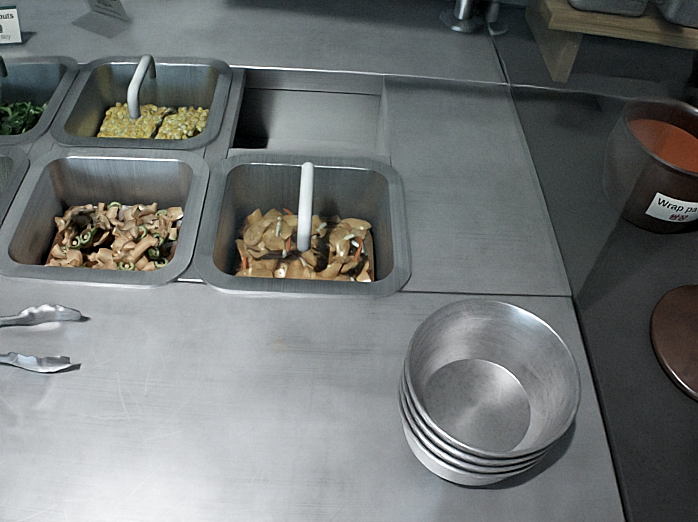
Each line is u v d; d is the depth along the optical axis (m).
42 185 0.557
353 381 0.445
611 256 0.547
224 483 0.386
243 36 0.742
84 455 0.387
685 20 0.665
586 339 0.485
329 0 0.821
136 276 0.485
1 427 0.392
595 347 0.479
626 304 0.511
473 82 0.713
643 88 0.747
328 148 0.771
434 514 0.383
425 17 0.810
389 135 0.634
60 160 0.572
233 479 0.388
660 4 0.680
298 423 0.419
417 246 0.536
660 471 0.410
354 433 0.418
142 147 0.588
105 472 0.381
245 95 0.727
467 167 0.611
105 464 0.385
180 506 0.372
